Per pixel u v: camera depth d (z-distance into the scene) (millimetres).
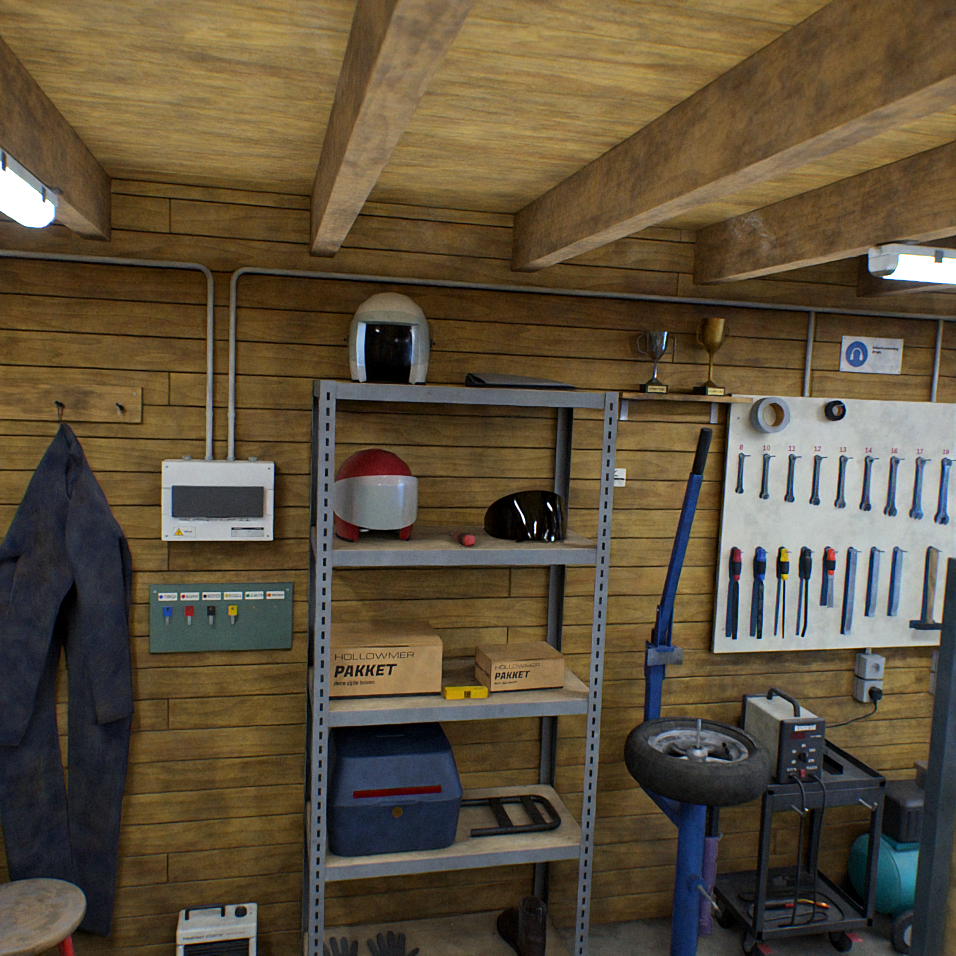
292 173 2247
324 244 2291
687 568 2921
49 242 2365
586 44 1335
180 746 2596
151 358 2457
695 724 2690
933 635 3127
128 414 2440
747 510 2897
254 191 2475
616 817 2965
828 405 2878
